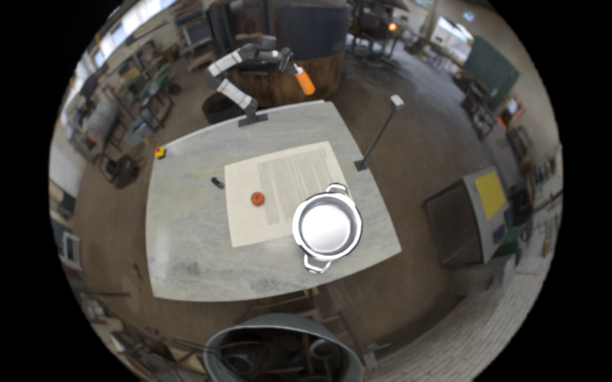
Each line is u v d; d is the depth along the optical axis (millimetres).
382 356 810
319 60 1392
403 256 1297
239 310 1070
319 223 658
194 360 608
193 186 724
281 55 532
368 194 724
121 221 1277
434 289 1102
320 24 978
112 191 1467
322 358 450
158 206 665
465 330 447
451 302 977
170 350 607
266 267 584
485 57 2021
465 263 807
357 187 738
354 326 1022
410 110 2227
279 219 670
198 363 605
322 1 762
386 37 2471
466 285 824
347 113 2066
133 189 1515
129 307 707
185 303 1013
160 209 658
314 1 737
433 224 1316
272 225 658
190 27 1932
